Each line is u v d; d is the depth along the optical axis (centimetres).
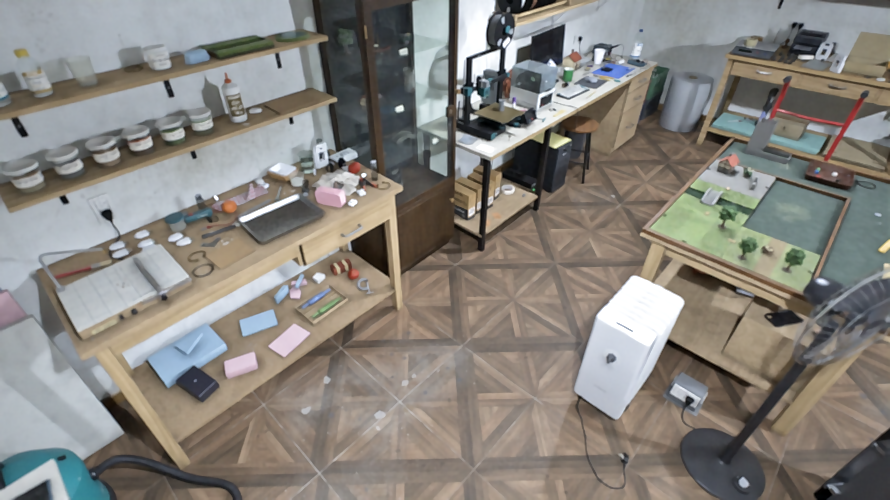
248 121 196.2
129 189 187.7
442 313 269.5
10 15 141.6
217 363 221.4
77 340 147.4
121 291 159.2
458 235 329.5
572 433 209.6
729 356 215.6
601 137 418.5
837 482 181.6
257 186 220.2
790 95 420.4
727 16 426.7
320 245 199.3
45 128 159.5
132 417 218.8
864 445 203.5
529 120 292.4
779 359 199.2
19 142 156.0
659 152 427.0
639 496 187.7
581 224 338.2
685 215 212.5
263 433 211.5
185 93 187.8
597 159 417.7
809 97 411.5
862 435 207.2
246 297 255.9
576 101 330.4
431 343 251.9
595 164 410.3
